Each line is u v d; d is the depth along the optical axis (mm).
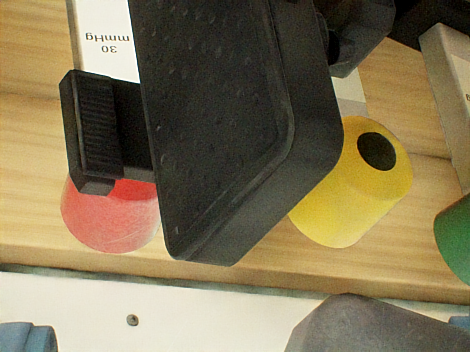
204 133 381
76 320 590
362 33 423
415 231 705
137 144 431
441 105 607
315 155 354
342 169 505
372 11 420
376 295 690
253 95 362
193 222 379
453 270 576
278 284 663
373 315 102
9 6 586
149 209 488
